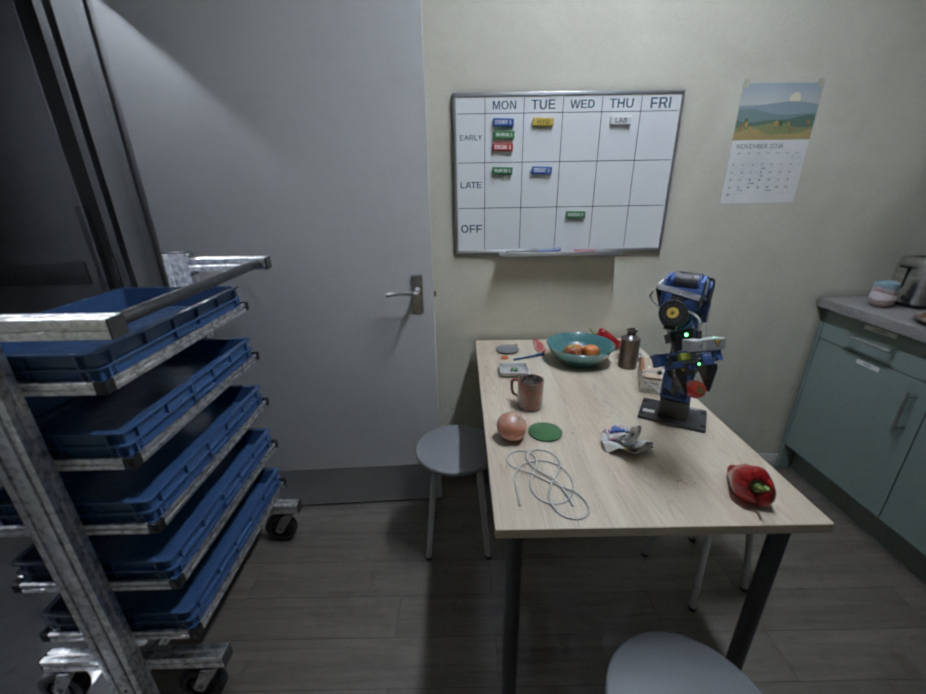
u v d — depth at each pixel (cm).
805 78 152.5
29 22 235.2
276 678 126.4
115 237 173.0
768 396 201.4
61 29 128.2
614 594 150.5
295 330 162.7
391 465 188.7
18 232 271.2
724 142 160.1
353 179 144.0
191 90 131.7
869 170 164.2
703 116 156.8
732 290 181.8
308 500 193.0
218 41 127.4
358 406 176.7
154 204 143.1
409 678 125.9
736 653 106.7
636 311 185.0
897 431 154.8
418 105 137.0
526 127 156.5
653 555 165.9
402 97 135.9
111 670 109.2
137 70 128.9
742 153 161.5
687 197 167.4
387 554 168.2
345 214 148.1
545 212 167.9
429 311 163.1
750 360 194.2
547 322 186.5
